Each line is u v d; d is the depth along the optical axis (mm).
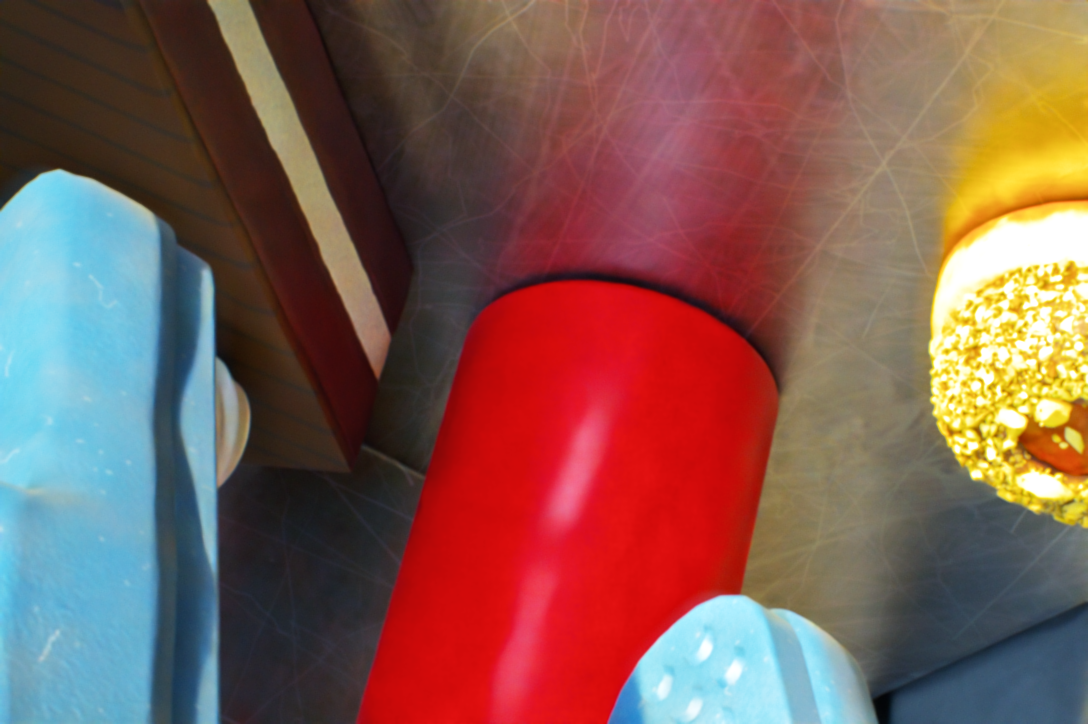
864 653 552
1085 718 543
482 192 450
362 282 449
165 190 394
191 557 145
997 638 539
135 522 142
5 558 133
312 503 510
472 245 463
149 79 373
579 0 406
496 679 424
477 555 438
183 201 395
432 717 423
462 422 458
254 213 405
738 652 189
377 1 415
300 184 421
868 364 469
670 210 444
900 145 420
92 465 144
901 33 399
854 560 523
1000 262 423
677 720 191
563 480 442
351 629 506
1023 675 568
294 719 493
